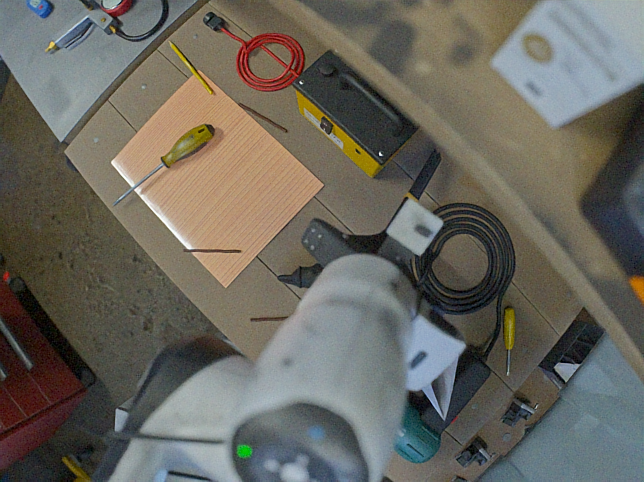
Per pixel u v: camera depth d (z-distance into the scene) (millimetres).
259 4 602
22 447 987
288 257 586
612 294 166
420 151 592
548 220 167
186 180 586
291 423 138
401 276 275
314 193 586
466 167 185
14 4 627
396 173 591
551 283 585
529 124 169
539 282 585
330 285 241
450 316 582
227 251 576
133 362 1447
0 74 1425
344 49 180
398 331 219
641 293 146
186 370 223
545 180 168
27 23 624
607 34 100
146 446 188
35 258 1462
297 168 587
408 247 305
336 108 473
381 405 152
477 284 584
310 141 592
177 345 241
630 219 132
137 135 589
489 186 180
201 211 585
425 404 542
